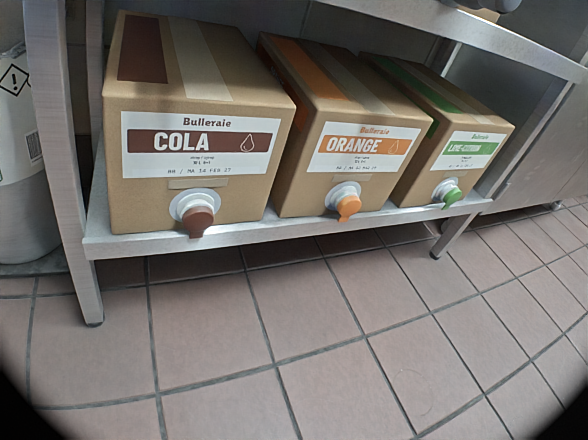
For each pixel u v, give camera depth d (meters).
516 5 0.292
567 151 0.826
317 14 0.682
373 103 0.457
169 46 0.414
